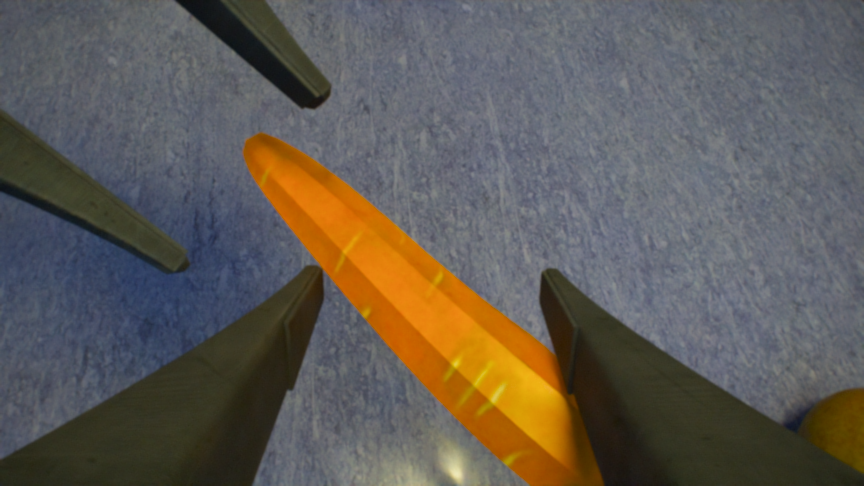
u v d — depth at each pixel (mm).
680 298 414
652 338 400
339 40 532
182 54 526
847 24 537
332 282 422
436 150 475
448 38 532
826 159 468
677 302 412
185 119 492
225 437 88
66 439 79
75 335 405
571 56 521
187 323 408
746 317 407
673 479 75
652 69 513
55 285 422
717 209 447
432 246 434
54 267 429
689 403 90
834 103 494
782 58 518
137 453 76
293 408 380
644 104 495
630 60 518
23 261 431
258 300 416
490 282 421
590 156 471
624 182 459
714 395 93
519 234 438
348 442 370
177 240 438
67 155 476
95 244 437
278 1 557
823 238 435
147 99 502
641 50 524
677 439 81
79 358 397
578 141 478
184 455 78
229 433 90
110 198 102
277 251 433
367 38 533
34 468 73
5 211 451
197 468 78
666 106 494
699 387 95
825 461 76
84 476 72
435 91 503
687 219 443
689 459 77
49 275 426
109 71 518
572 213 446
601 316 126
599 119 488
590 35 533
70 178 98
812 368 389
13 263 431
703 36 531
